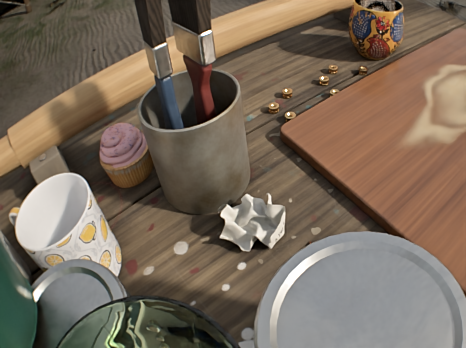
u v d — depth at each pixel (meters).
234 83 0.341
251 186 0.395
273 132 0.450
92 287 0.210
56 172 0.356
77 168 0.417
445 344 0.167
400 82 0.498
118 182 0.387
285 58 0.564
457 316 0.174
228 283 0.323
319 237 0.355
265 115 0.471
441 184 0.378
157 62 0.271
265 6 0.485
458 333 0.168
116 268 0.318
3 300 0.149
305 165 0.414
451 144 0.418
